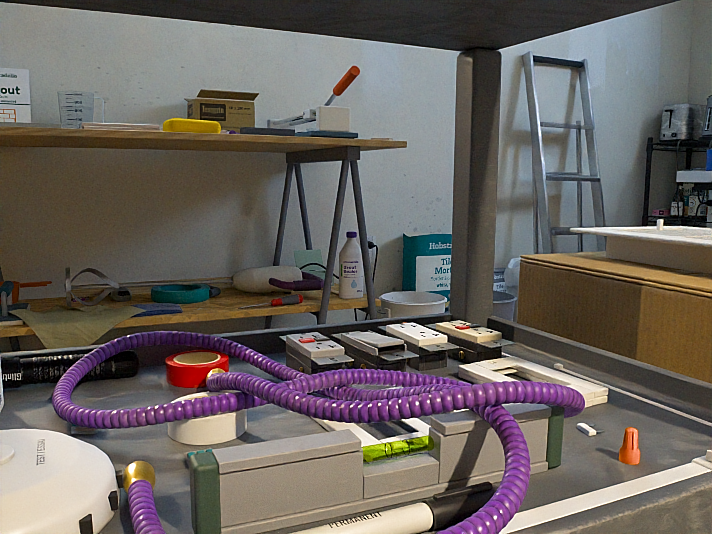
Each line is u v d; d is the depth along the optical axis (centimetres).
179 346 62.8
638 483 36.1
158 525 30.5
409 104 261.7
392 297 242.9
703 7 321.9
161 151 221.7
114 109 213.3
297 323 252.4
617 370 57.8
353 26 61.9
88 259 215.8
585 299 69.9
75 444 34.8
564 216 305.8
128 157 217.2
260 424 47.1
